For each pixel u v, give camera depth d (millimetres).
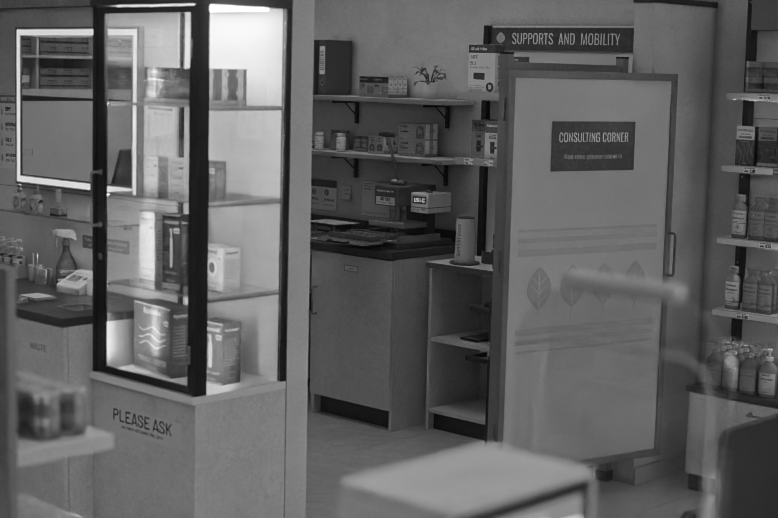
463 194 7816
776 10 6413
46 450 2944
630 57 7027
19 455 2899
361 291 7535
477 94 7349
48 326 5187
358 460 6928
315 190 8562
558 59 7312
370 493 1772
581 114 6061
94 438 3027
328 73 8152
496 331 5992
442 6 7816
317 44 8216
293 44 5003
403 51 8027
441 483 1803
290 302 5117
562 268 6103
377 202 7686
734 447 4021
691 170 6699
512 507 1770
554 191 6033
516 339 6017
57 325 5146
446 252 7652
